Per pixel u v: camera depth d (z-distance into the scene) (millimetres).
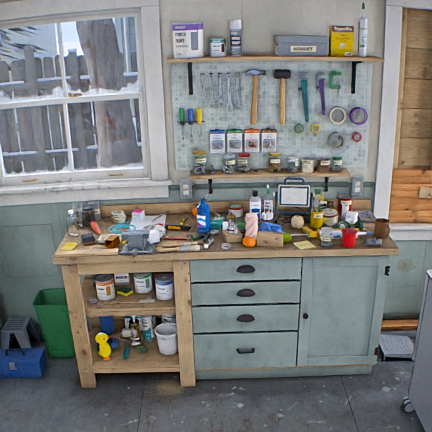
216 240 3160
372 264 3093
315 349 3372
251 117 3227
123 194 3518
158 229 3231
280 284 3160
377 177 3435
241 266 3108
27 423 3230
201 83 3178
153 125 3304
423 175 3439
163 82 3198
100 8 2970
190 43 2897
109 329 3744
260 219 3387
